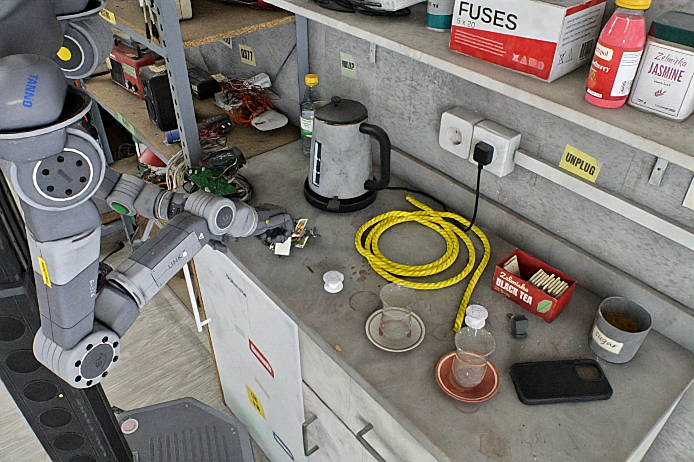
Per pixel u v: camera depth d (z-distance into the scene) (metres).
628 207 0.946
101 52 0.949
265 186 1.374
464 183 1.258
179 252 0.877
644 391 0.892
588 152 0.983
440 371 0.915
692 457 1.063
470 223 1.183
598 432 0.834
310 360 1.074
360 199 1.291
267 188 1.367
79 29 0.910
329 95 1.527
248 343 1.389
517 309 1.040
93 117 2.074
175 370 2.037
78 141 0.613
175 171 1.504
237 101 1.695
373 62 1.321
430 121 1.263
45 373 1.016
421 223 1.253
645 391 0.892
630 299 0.944
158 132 1.686
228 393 1.778
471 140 1.133
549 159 1.054
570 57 0.819
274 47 1.645
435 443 0.823
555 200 1.081
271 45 1.654
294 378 1.226
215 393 1.958
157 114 1.653
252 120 1.684
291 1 1.145
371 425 0.969
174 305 2.302
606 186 0.982
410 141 1.343
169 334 2.176
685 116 0.713
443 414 0.862
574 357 0.949
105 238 2.656
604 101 0.737
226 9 1.476
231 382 1.688
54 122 0.587
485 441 0.824
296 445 1.423
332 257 1.160
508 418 0.855
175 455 1.500
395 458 0.951
